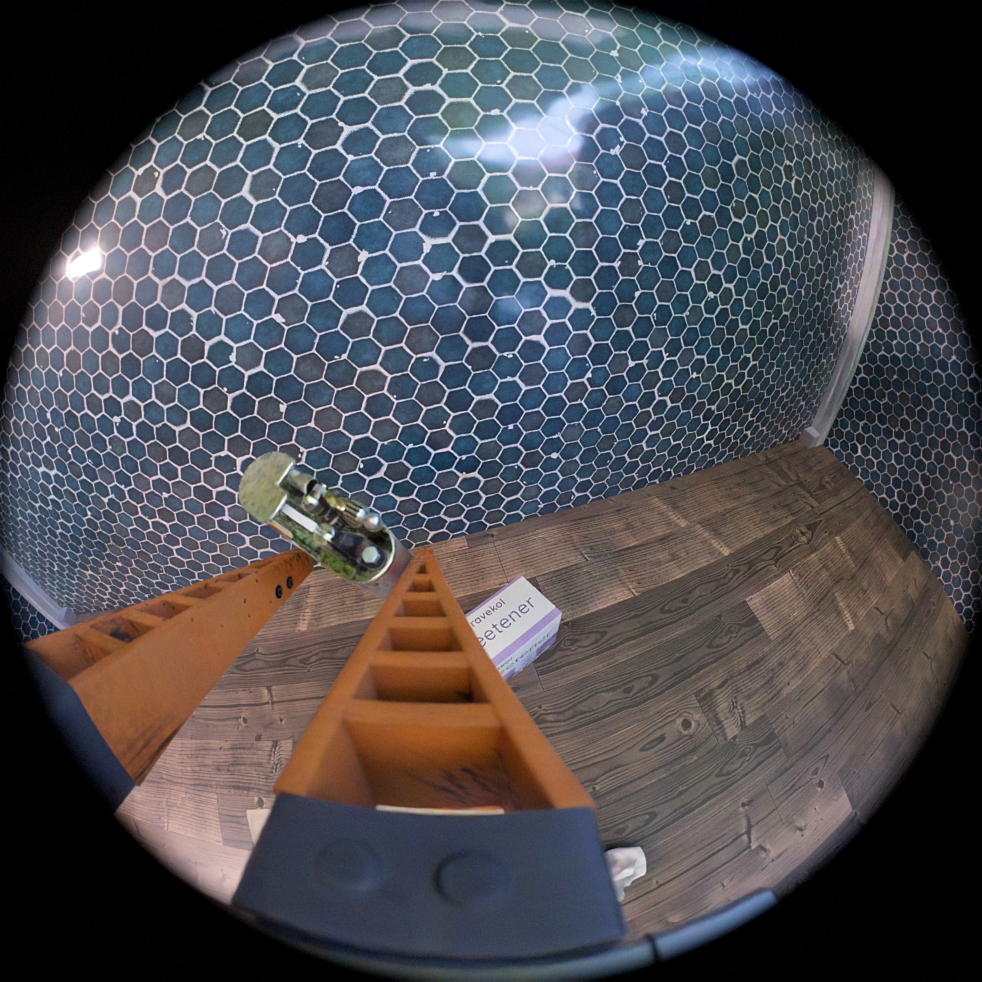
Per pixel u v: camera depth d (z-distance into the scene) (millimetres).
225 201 166
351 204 211
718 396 473
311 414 328
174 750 255
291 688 352
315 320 269
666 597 422
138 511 314
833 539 443
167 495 320
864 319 395
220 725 300
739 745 267
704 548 470
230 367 265
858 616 334
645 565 461
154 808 178
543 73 155
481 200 237
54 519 248
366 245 239
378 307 280
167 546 366
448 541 513
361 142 175
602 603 426
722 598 408
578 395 407
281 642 397
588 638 394
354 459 380
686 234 290
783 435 611
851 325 433
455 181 220
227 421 298
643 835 219
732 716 294
